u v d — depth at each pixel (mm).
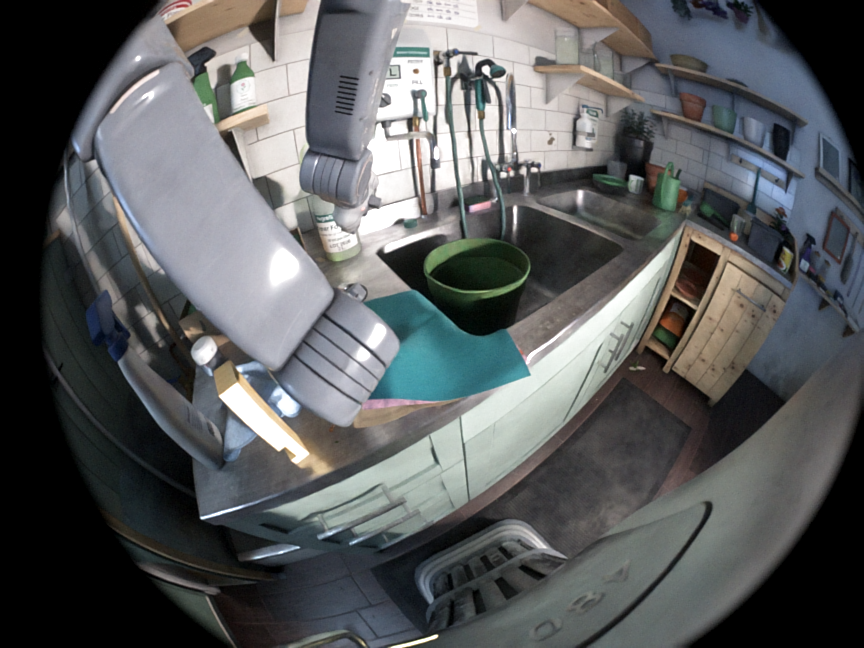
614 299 574
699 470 757
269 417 217
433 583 476
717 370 949
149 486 225
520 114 913
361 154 242
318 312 138
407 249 784
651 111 1058
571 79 784
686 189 1143
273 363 117
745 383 1041
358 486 331
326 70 142
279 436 232
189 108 52
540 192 1089
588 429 1113
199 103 57
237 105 326
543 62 823
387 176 763
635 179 1145
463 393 348
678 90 925
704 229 852
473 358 398
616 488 840
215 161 72
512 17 638
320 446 286
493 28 642
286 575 502
